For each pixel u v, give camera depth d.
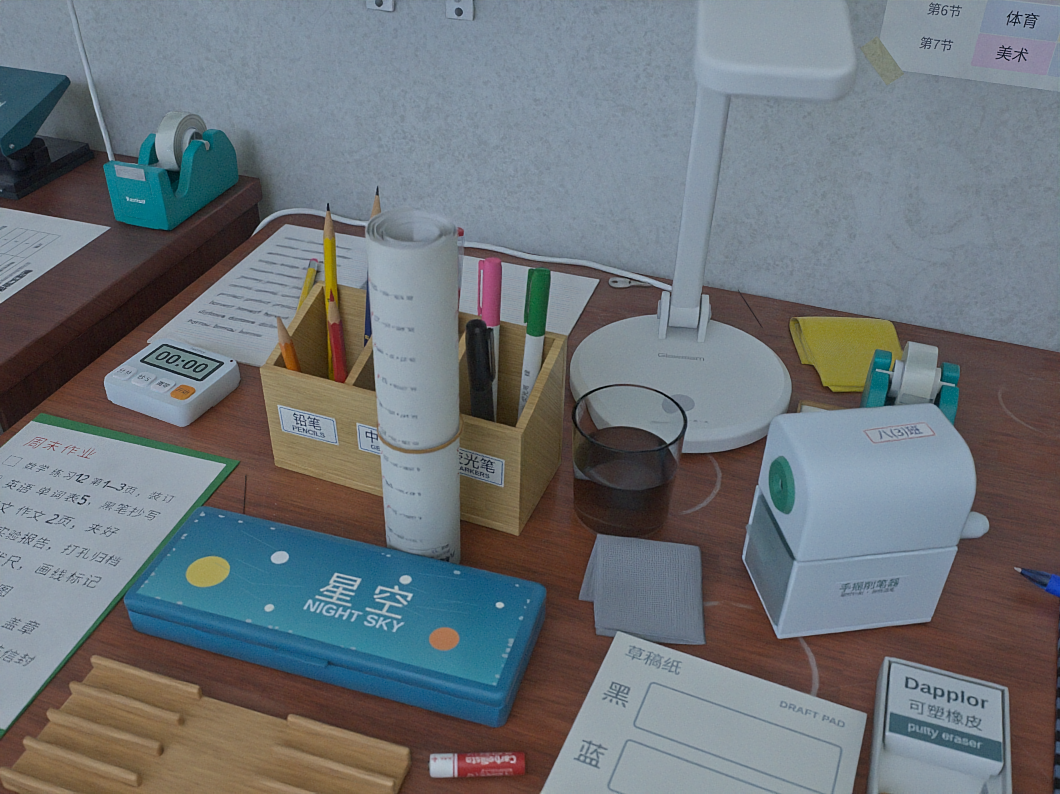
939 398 0.638
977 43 0.693
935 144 0.740
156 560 0.543
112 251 0.815
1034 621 0.554
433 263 0.452
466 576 0.538
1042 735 0.493
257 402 0.703
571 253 0.895
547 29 0.791
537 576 0.575
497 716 0.485
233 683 0.509
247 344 0.759
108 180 0.832
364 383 0.606
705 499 0.631
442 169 0.892
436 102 0.858
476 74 0.831
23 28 0.959
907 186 0.764
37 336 0.711
